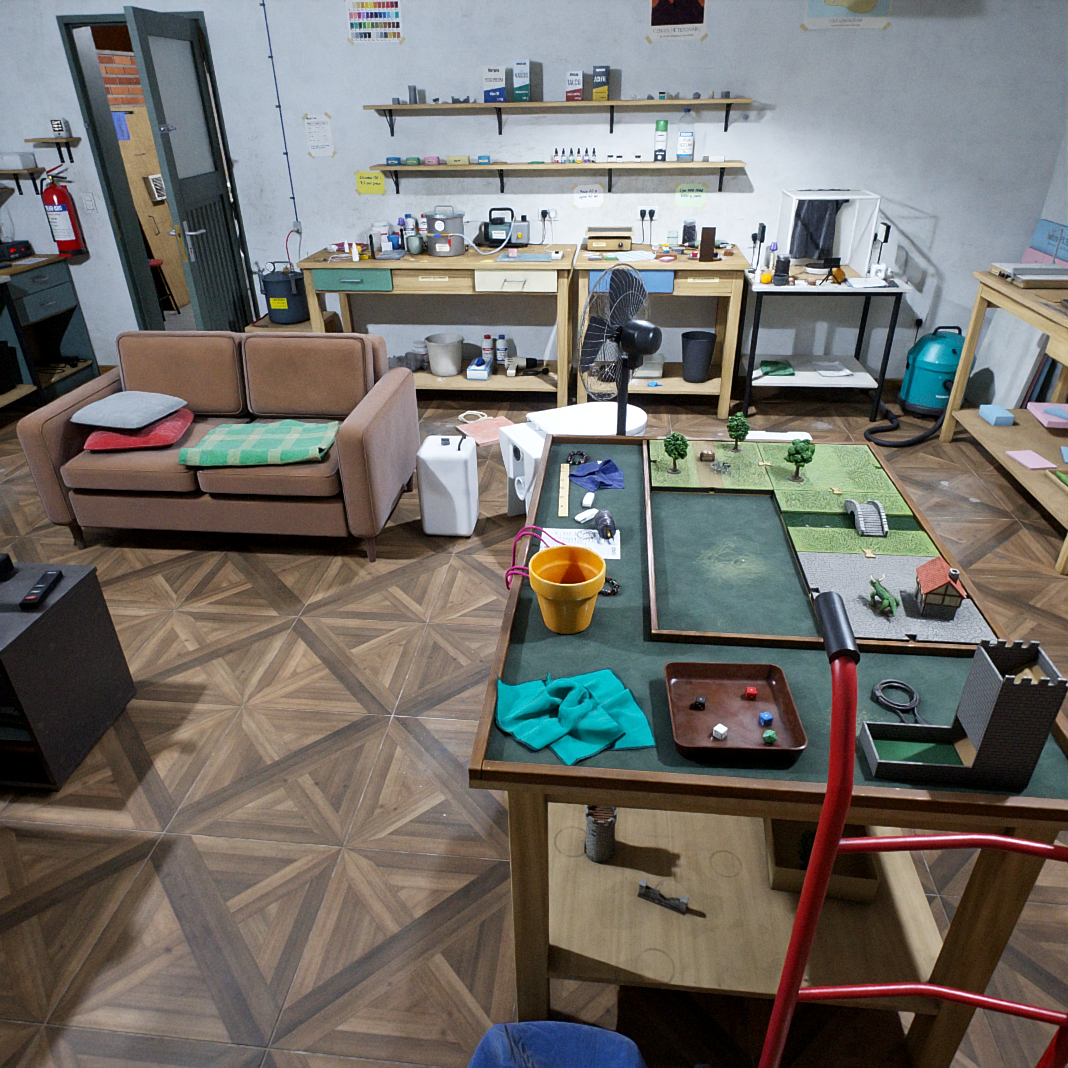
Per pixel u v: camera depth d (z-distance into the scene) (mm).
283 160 4563
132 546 3303
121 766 2214
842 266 4455
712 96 4087
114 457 3042
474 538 3313
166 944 1746
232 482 2950
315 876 1891
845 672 803
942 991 994
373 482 2938
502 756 1200
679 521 1843
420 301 4885
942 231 4378
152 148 6879
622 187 4441
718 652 1412
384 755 2234
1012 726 1079
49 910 1824
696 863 1653
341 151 4505
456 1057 1531
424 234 4591
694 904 1570
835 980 1431
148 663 2616
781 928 1522
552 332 4893
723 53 4075
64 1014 1616
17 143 4675
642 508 1903
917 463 3892
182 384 3337
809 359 4682
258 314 5039
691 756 1180
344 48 4247
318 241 4770
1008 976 1651
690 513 1876
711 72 4122
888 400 4676
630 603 1552
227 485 2959
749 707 1280
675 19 4023
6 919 1806
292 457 2931
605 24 4067
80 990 1659
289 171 4581
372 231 4594
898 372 4788
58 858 1949
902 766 1135
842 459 2084
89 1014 1615
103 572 3125
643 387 4474
